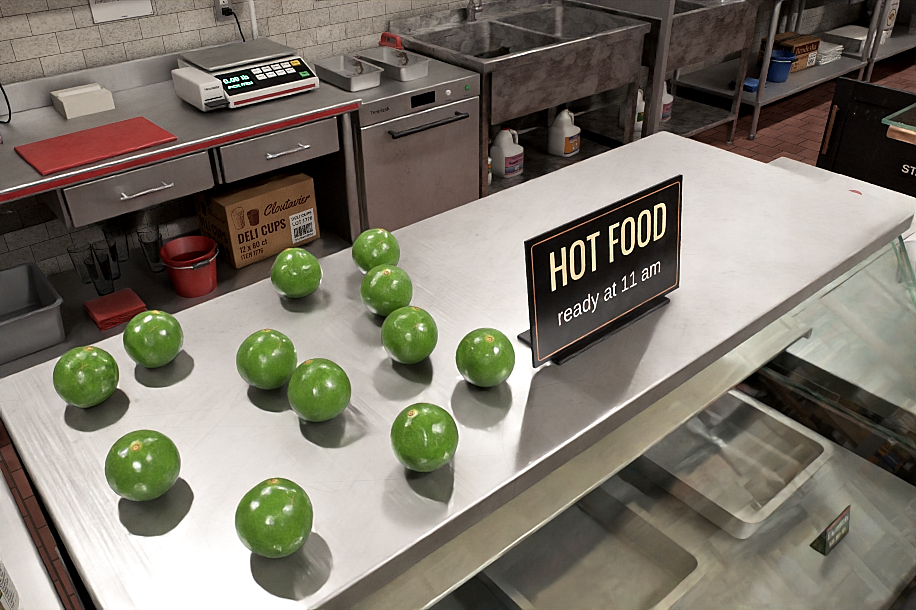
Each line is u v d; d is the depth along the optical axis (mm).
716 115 4697
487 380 792
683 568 1129
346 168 2934
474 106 3247
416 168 3178
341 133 2869
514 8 4043
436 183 3286
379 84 3050
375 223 3156
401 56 3262
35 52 2705
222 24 3101
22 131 2545
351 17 3471
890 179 2976
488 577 1080
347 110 2776
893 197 2045
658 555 1163
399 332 820
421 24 3701
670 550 1140
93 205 2327
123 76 2899
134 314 2744
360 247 984
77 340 2644
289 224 3126
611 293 888
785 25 5958
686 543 1124
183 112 2687
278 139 2648
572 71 3561
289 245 3170
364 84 3002
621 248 875
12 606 566
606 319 896
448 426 692
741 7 4237
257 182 3081
